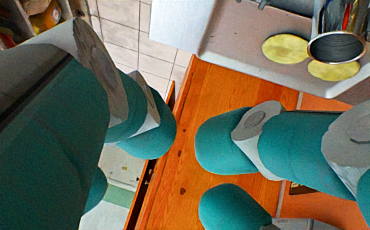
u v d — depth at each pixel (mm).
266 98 1534
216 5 640
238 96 1524
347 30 442
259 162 82
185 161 1412
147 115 75
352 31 442
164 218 1336
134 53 2724
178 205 1356
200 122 1470
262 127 77
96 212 6413
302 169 63
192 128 1459
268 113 80
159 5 722
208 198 109
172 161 1407
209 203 107
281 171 71
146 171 2567
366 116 53
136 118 67
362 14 450
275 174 77
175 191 1371
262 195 1399
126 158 6059
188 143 1437
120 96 51
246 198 107
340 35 524
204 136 97
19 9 1529
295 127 67
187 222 1339
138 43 2547
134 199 2438
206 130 97
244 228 100
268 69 825
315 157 59
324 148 55
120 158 6049
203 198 111
